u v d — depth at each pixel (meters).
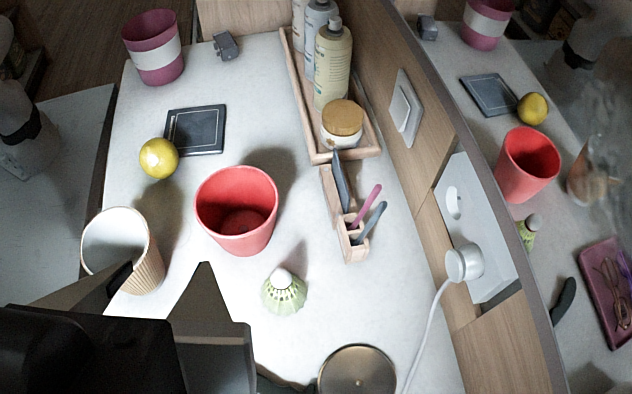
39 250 0.681
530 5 0.204
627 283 0.160
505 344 0.345
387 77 0.579
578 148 0.195
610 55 0.149
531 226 0.258
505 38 0.243
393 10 0.464
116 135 0.660
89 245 0.446
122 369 0.070
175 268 0.534
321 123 0.628
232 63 0.757
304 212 0.585
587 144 0.186
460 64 0.319
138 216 0.452
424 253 0.554
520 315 0.316
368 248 0.508
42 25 2.493
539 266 0.252
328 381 0.452
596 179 0.182
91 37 2.303
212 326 0.110
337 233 0.562
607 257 0.178
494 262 0.349
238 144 0.649
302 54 0.763
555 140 0.216
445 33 0.331
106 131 0.880
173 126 0.658
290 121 0.676
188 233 0.563
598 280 0.186
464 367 0.448
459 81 0.328
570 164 0.205
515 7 0.220
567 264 0.218
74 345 0.066
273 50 0.779
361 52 0.684
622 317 0.163
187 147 0.633
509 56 0.245
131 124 0.673
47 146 0.777
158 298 0.510
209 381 0.106
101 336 0.082
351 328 0.498
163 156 0.563
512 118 0.261
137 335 0.084
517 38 0.229
